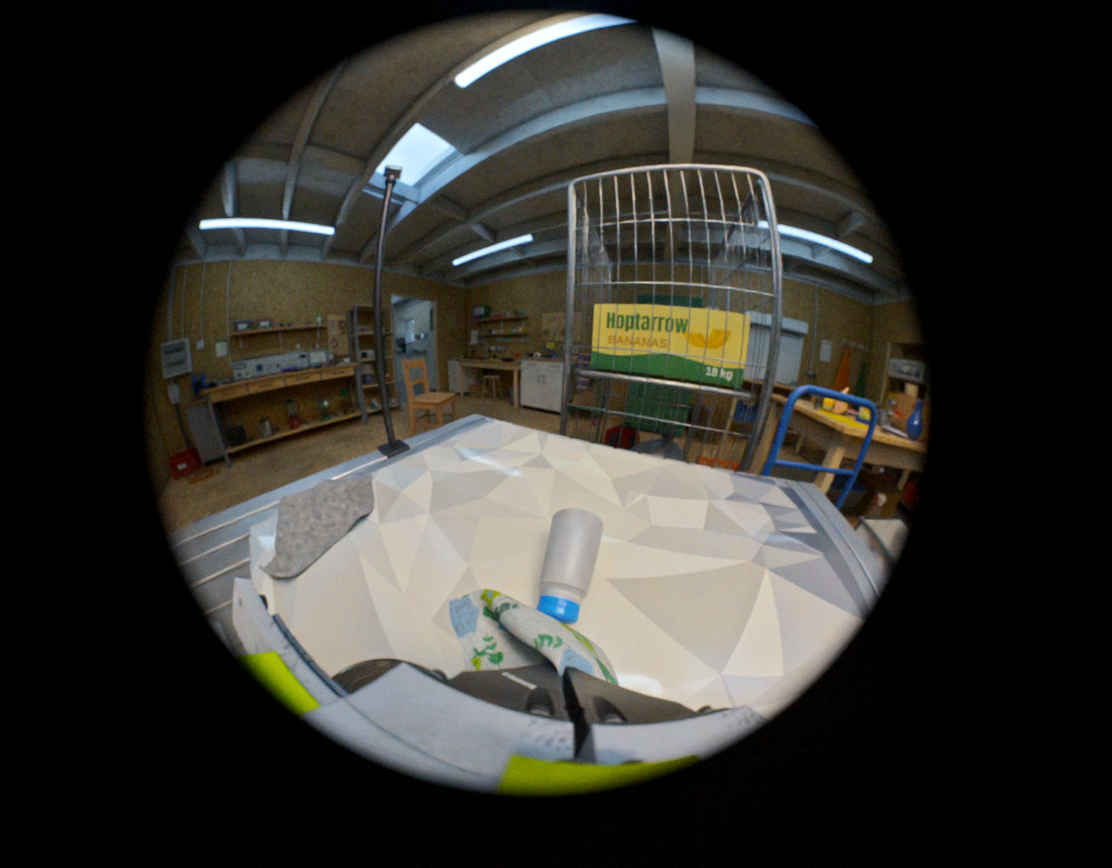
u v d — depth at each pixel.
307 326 1.768
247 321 1.069
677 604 0.134
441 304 3.830
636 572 0.181
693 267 2.179
